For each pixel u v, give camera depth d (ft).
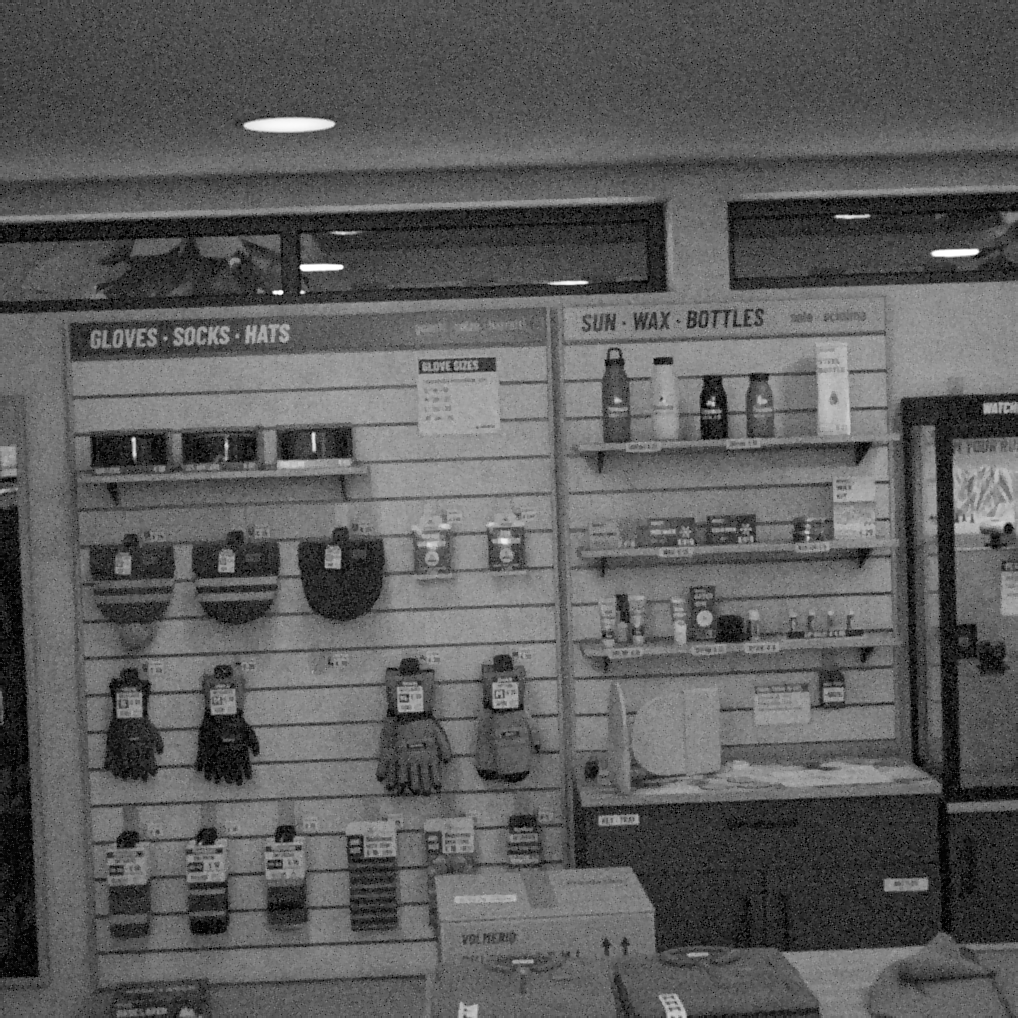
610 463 17.662
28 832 17.650
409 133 15.121
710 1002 10.112
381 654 17.680
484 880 12.147
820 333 17.662
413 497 17.663
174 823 17.695
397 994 17.295
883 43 12.056
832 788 16.388
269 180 17.531
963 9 11.104
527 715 17.502
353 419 17.582
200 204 17.524
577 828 17.257
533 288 18.291
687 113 14.590
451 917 11.266
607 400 17.118
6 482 17.509
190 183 17.513
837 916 16.469
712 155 17.007
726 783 16.718
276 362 17.541
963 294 17.745
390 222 18.229
